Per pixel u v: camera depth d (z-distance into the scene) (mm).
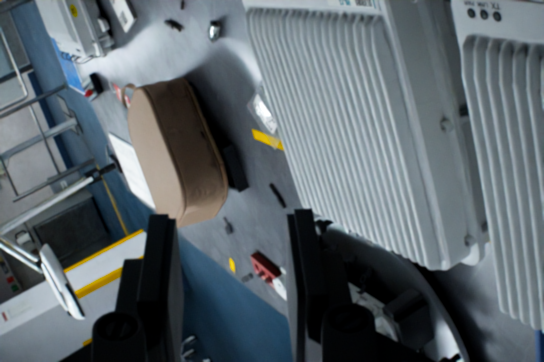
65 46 1891
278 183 1286
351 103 748
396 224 780
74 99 7272
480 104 567
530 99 514
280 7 808
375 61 681
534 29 495
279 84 867
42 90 8913
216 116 1398
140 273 175
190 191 1346
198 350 7758
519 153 560
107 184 7800
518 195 576
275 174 1279
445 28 676
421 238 746
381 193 778
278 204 1332
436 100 690
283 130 917
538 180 559
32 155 9123
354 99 735
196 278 6168
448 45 682
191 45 1339
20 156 9046
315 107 815
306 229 190
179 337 193
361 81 713
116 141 2258
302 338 175
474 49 551
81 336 6131
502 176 597
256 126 1253
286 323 4581
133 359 152
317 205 934
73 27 1719
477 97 579
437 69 675
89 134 7401
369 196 806
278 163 1245
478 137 592
